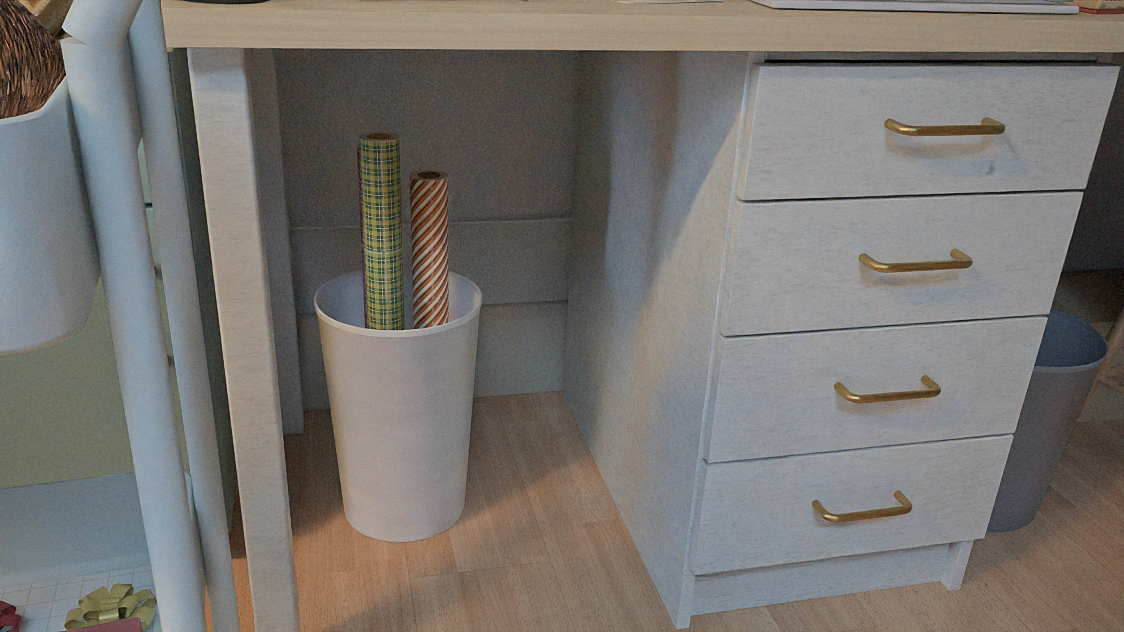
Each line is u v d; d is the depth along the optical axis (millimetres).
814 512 1142
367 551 1311
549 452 1556
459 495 1359
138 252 338
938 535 1210
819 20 859
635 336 1288
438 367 1215
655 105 1157
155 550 390
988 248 1037
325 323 1207
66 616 622
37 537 645
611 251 1374
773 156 928
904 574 1284
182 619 405
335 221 1526
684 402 1121
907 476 1153
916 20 881
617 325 1367
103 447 1129
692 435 1102
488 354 1678
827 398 1073
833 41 871
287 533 993
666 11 848
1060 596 1291
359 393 1219
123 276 338
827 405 1077
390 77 1451
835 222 977
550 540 1350
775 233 966
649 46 832
